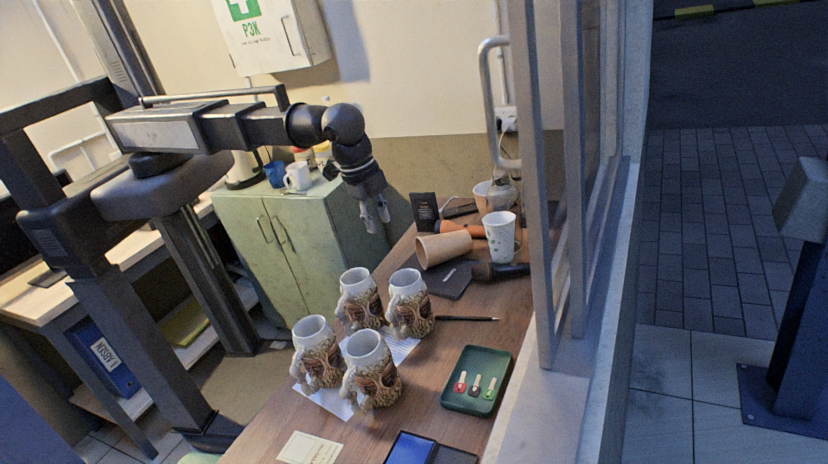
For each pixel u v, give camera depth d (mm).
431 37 1485
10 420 1401
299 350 851
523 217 1271
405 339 976
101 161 1985
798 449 1336
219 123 894
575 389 550
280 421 885
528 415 534
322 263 1856
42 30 1756
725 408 1495
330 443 817
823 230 1097
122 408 1685
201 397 1529
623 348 909
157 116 995
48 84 1788
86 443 1956
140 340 1316
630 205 908
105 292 1221
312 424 863
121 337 1316
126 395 1802
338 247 1759
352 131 741
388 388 833
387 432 813
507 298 1053
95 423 1992
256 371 1724
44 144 1791
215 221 2005
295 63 1598
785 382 1349
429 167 1768
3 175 1069
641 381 1651
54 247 1124
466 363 907
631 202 916
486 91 428
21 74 1707
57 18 1797
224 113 881
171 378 1414
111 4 1154
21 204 1111
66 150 1861
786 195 1158
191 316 2198
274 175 1797
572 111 456
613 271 749
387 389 833
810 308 1199
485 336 964
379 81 1656
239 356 1812
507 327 973
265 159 2139
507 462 490
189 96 955
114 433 1974
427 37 1490
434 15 1442
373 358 788
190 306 2260
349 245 1816
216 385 1704
